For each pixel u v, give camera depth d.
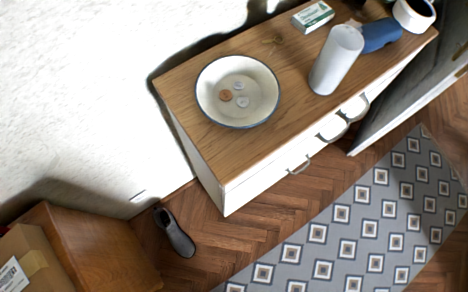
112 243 0.912
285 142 0.471
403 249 1.313
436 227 1.345
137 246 1.160
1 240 0.492
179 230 1.321
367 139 1.247
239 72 0.507
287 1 0.578
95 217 0.911
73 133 0.524
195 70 0.520
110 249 0.862
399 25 0.518
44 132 0.461
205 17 0.480
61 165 0.587
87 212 0.868
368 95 0.729
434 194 1.412
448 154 1.502
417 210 1.384
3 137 0.395
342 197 1.424
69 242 0.633
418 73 0.964
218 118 0.461
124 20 0.377
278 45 0.541
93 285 0.609
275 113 0.489
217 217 1.400
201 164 0.680
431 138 1.540
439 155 1.497
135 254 1.067
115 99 0.525
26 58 0.315
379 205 1.401
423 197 1.408
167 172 1.102
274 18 0.567
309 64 0.526
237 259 1.328
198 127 0.481
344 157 1.502
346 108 0.646
